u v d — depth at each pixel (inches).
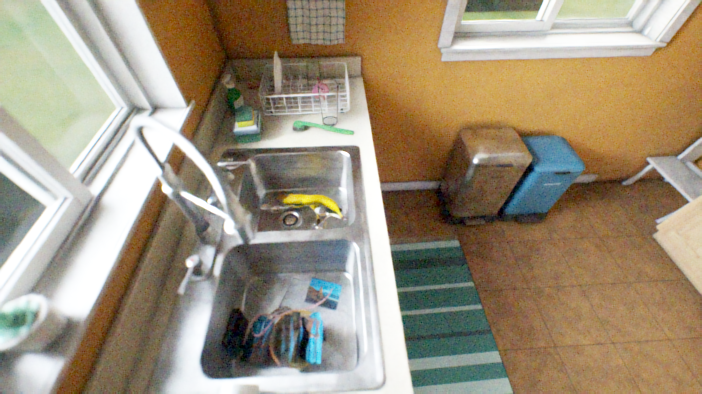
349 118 49.42
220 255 33.10
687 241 66.73
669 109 69.43
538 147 67.92
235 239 34.42
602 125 72.03
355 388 25.09
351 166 42.19
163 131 18.90
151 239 30.02
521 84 62.05
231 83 46.59
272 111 50.63
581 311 64.18
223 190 21.16
